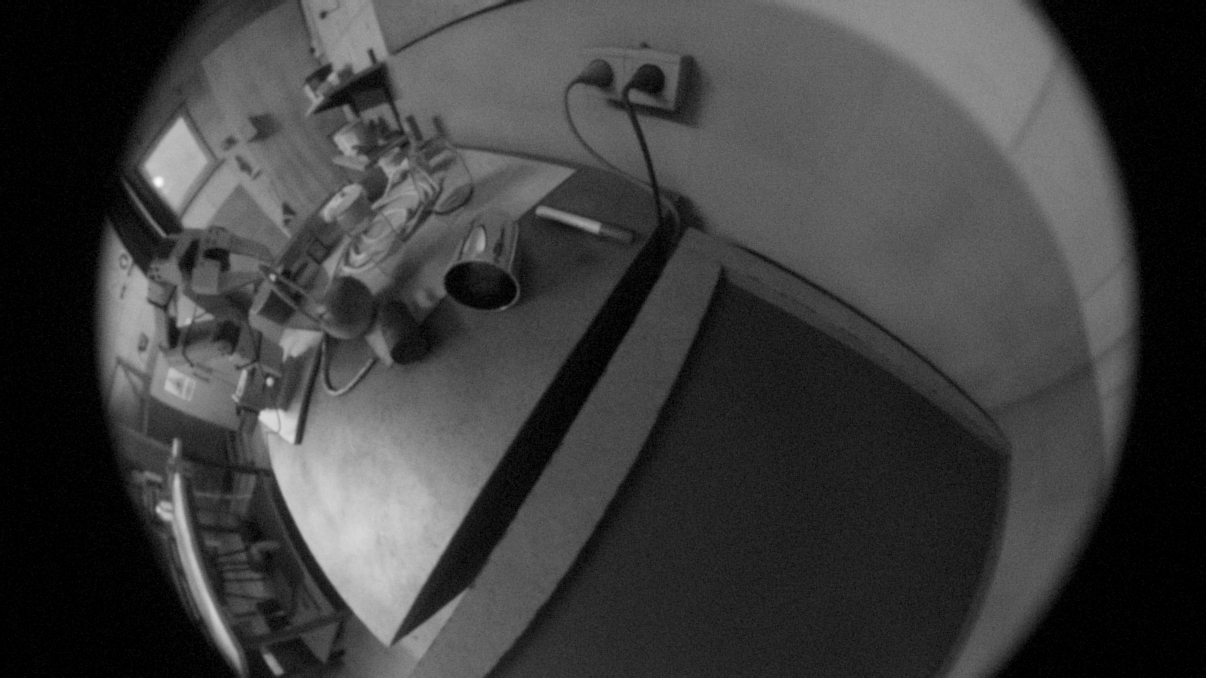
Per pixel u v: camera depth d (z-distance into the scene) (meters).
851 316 0.249
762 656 0.087
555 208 0.349
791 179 0.285
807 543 0.150
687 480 0.192
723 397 0.229
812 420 0.213
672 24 0.189
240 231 0.537
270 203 0.726
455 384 0.223
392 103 0.479
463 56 0.308
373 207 0.358
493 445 0.198
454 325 0.255
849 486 0.173
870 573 0.112
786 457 0.197
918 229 0.201
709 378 0.238
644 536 0.168
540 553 0.140
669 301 0.251
